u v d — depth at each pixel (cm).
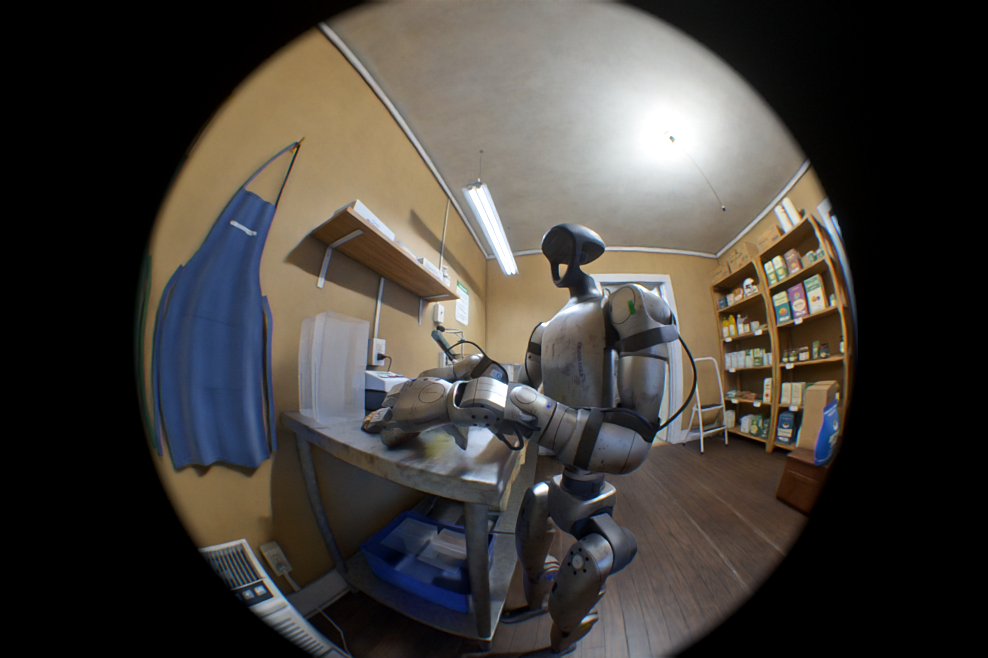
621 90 48.1
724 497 58.8
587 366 29.2
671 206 136.1
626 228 189.5
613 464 18.7
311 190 44.9
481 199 111.5
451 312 167.5
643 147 86.4
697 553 33.2
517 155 118.0
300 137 29.7
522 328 248.5
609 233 204.6
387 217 89.7
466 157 119.5
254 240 28.6
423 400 25.2
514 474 128.5
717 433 157.6
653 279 211.5
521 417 22.6
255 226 28.0
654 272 213.8
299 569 20.3
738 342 157.6
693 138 56.6
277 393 40.2
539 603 35.1
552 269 44.1
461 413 23.4
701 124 41.1
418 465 27.0
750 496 40.9
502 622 30.3
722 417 154.9
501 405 23.1
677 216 146.3
